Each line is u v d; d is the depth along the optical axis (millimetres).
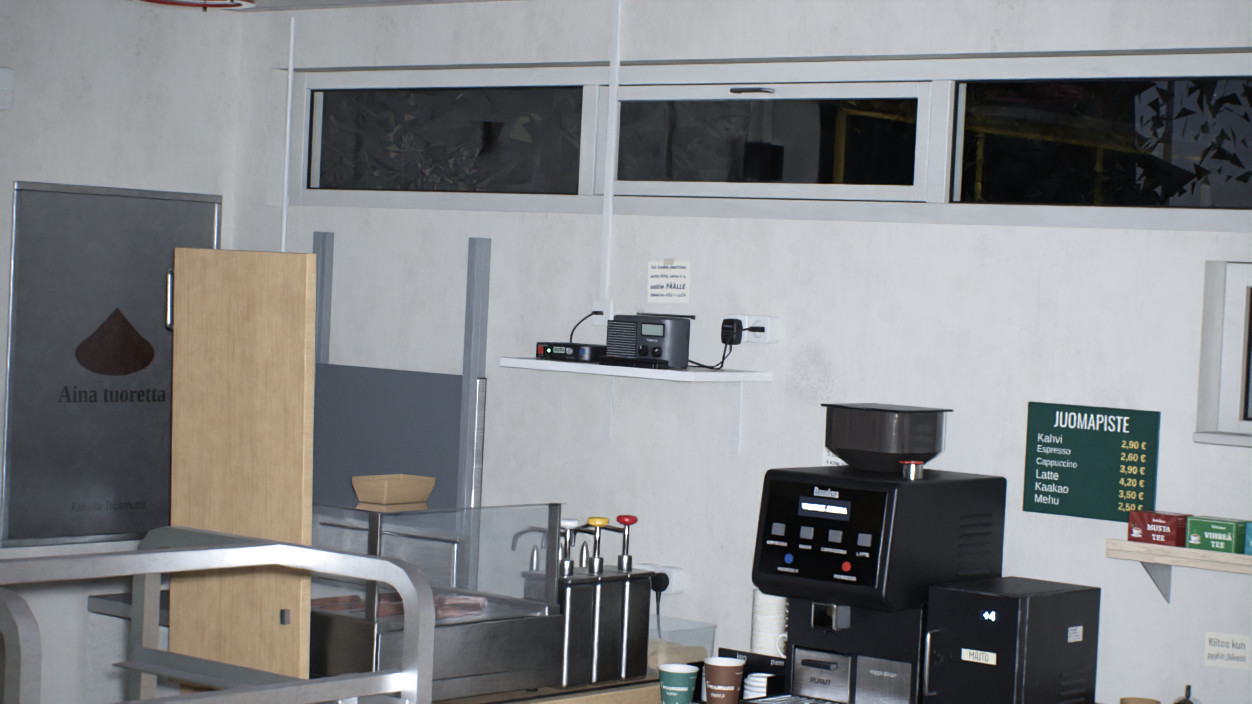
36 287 6812
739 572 6151
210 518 5423
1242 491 5311
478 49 6709
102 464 7013
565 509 6508
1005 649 5169
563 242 6516
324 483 7006
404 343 6879
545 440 6552
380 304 6938
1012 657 5159
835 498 5318
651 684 5795
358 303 6993
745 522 6140
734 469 6162
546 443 6550
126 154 7022
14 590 6824
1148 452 5439
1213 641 5346
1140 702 5398
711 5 6213
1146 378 5454
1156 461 5428
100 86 6942
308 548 2724
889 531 5228
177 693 6739
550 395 6542
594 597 5719
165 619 6768
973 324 5732
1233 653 5317
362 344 6982
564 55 6516
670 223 6292
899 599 5257
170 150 7137
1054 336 5599
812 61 6153
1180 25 5407
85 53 6897
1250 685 5298
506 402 6640
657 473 6315
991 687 5190
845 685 5448
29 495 6834
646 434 6338
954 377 5763
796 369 6045
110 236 6989
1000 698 5176
